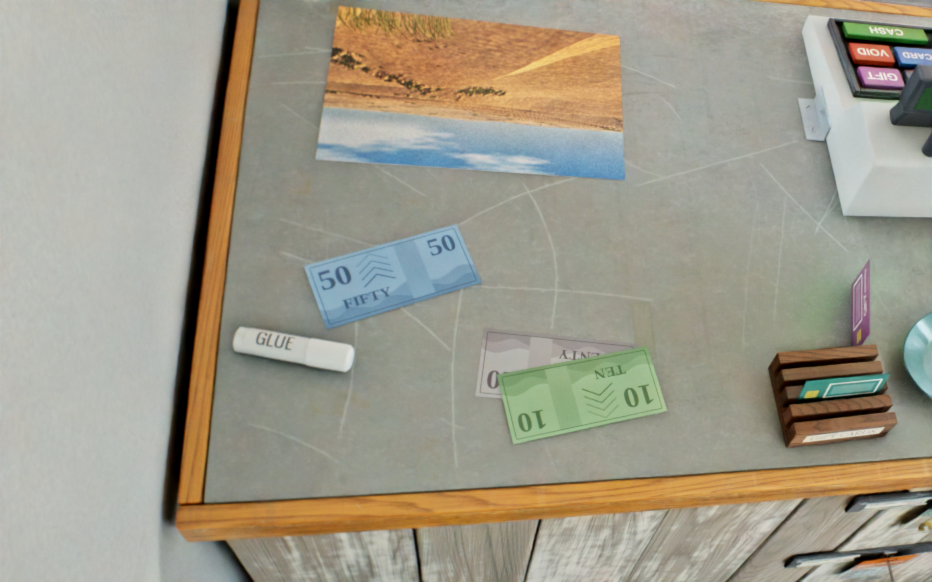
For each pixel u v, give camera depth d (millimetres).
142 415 722
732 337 991
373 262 915
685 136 1099
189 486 774
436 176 981
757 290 1027
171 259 808
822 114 1154
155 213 762
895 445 986
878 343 1039
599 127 1069
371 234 930
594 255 991
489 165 1005
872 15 1288
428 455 845
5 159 489
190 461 783
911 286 1089
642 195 1043
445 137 1006
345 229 924
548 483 865
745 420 951
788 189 1105
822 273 1062
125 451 680
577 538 1035
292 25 1018
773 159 1120
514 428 878
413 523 836
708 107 1129
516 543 1014
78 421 590
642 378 939
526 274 958
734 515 1077
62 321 567
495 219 977
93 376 618
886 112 1061
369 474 822
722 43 1185
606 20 1149
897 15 1303
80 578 584
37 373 528
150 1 741
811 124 1160
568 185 1022
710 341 982
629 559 1149
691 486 902
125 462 679
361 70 1015
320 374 851
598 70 1107
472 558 1037
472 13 1096
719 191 1075
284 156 942
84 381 602
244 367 833
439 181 979
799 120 1160
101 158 636
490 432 871
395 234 937
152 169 753
